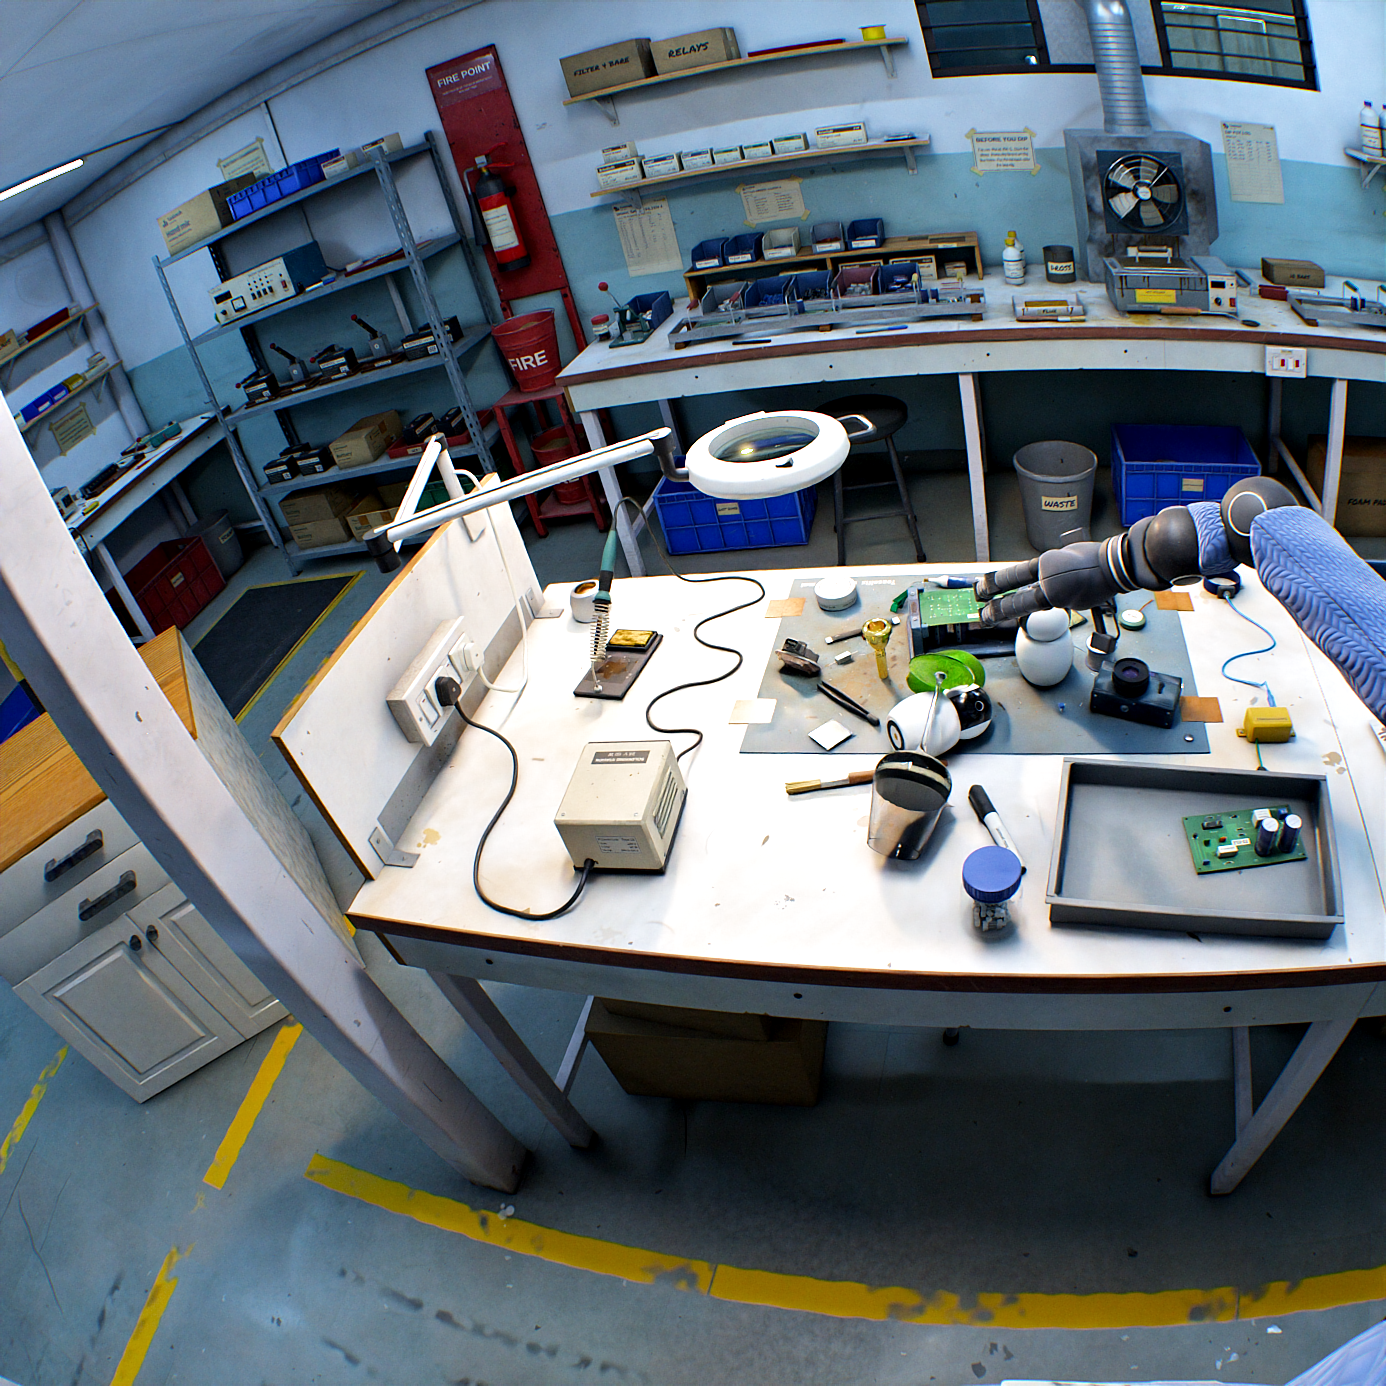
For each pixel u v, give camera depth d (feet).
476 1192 5.175
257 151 9.789
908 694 3.880
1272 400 8.571
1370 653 1.900
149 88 6.706
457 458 12.430
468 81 8.721
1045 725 3.530
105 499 10.956
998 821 3.165
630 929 3.282
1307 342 6.201
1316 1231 3.474
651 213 9.575
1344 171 6.516
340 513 12.649
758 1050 4.799
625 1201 4.955
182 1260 4.933
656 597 4.980
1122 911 2.681
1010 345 7.325
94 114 6.441
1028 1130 4.667
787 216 9.215
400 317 11.095
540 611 5.153
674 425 11.251
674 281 10.126
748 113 8.452
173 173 10.170
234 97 9.210
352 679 3.674
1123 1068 4.766
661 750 3.533
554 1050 5.944
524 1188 5.146
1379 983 2.364
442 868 3.754
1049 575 2.883
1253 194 7.218
